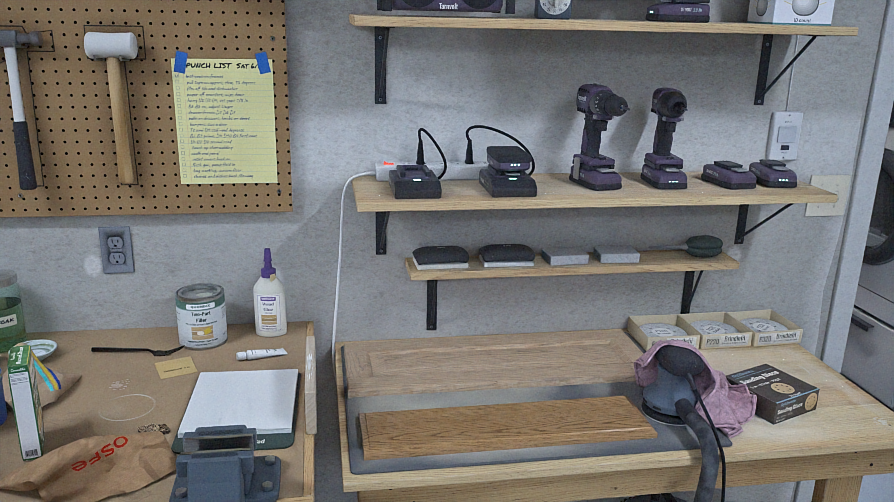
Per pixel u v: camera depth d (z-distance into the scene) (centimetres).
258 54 170.1
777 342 200.2
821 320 219.1
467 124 185.2
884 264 338.1
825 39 193.4
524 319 203.6
